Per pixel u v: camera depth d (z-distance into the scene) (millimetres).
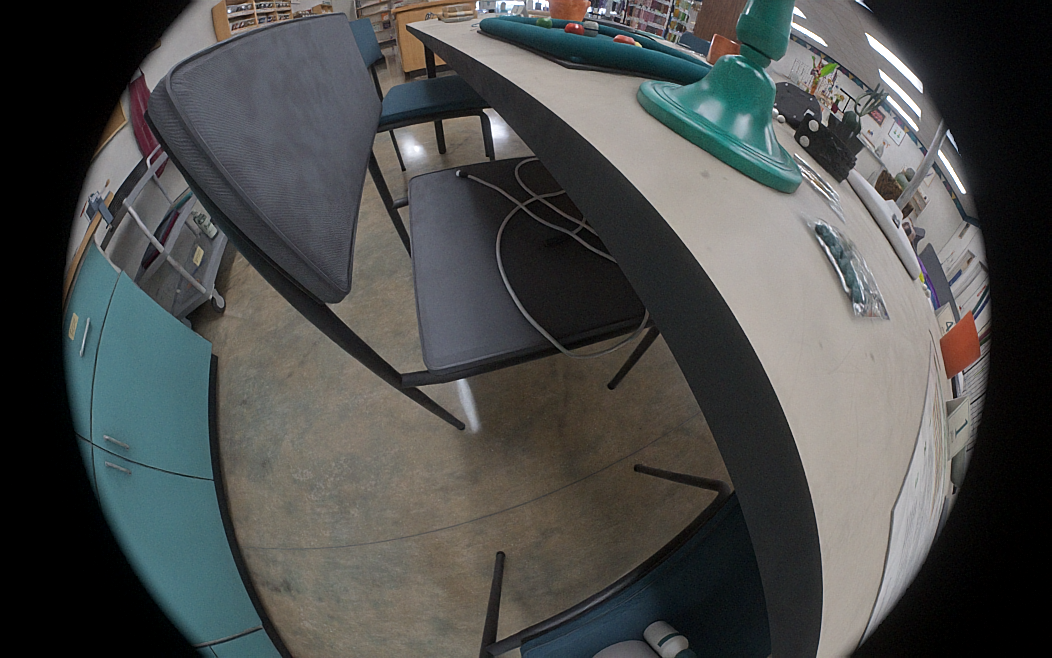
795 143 151
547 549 584
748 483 53
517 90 108
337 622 381
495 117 1551
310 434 668
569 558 573
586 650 167
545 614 487
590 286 383
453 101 694
